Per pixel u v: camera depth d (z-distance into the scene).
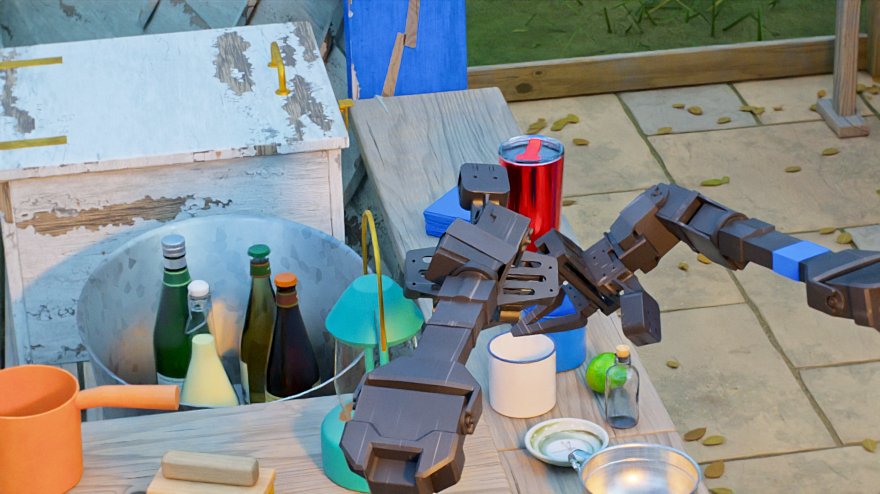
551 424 2.659
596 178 5.364
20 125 3.190
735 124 5.629
